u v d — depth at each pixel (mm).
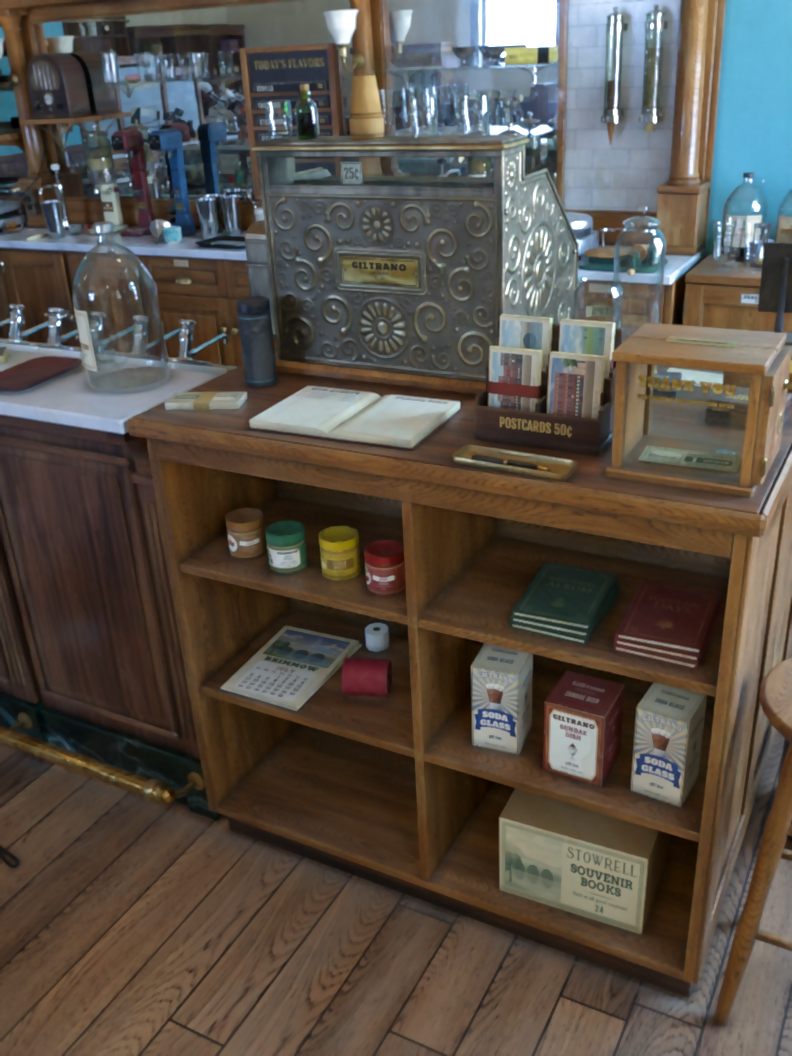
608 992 1984
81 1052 1921
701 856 1752
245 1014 1981
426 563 1836
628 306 3724
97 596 2377
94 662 2493
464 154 1760
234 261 4482
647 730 1774
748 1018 1915
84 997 2035
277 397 2010
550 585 1854
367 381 2045
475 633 1793
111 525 2246
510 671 1884
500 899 2073
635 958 1930
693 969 1871
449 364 1954
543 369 1718
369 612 1893
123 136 4796
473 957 2078
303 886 2280
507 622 1814
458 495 1680
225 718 2342
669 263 3766
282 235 2013
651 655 1682
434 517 1833
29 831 2487
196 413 1946
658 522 1527
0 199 5654
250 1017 1974
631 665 1671
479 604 1877
